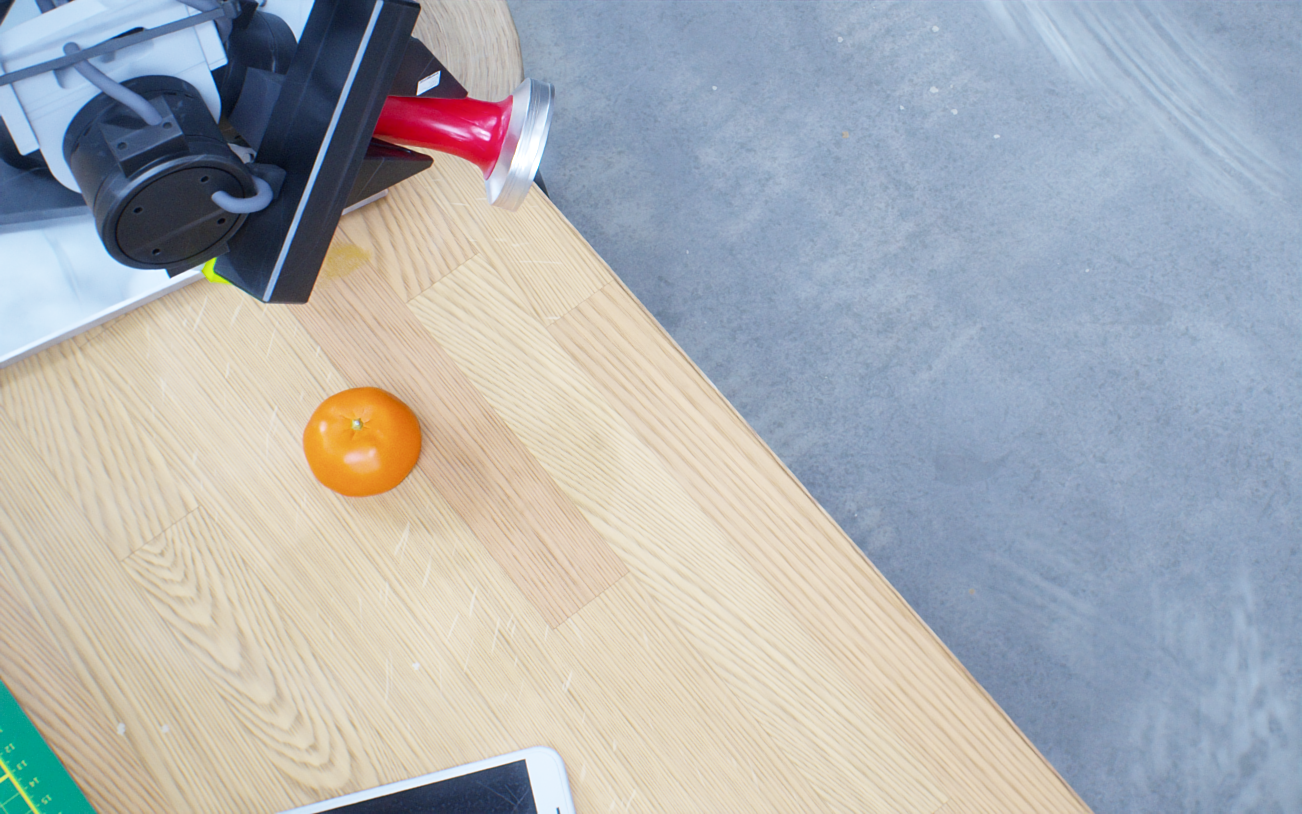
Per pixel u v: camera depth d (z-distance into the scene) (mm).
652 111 2296
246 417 1289
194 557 1256
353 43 1002
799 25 2338
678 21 2338
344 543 1261
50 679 1227
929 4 2351
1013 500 2138
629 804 1206
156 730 1217
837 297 2218
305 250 1023
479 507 1270
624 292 1324
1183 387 2186
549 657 1237
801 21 2340
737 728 1223
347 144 1016
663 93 2304
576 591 1252
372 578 1253
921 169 2275
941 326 2207
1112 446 2161
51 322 1298
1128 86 2317
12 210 1316
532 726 1222
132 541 1259
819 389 2179
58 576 1250
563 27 2332
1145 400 2180
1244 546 2124
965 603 2097
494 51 1678
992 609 2096
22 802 1199
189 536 1261
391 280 1324
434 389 1298
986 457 2155
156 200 960
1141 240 2248
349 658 1235
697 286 2220
